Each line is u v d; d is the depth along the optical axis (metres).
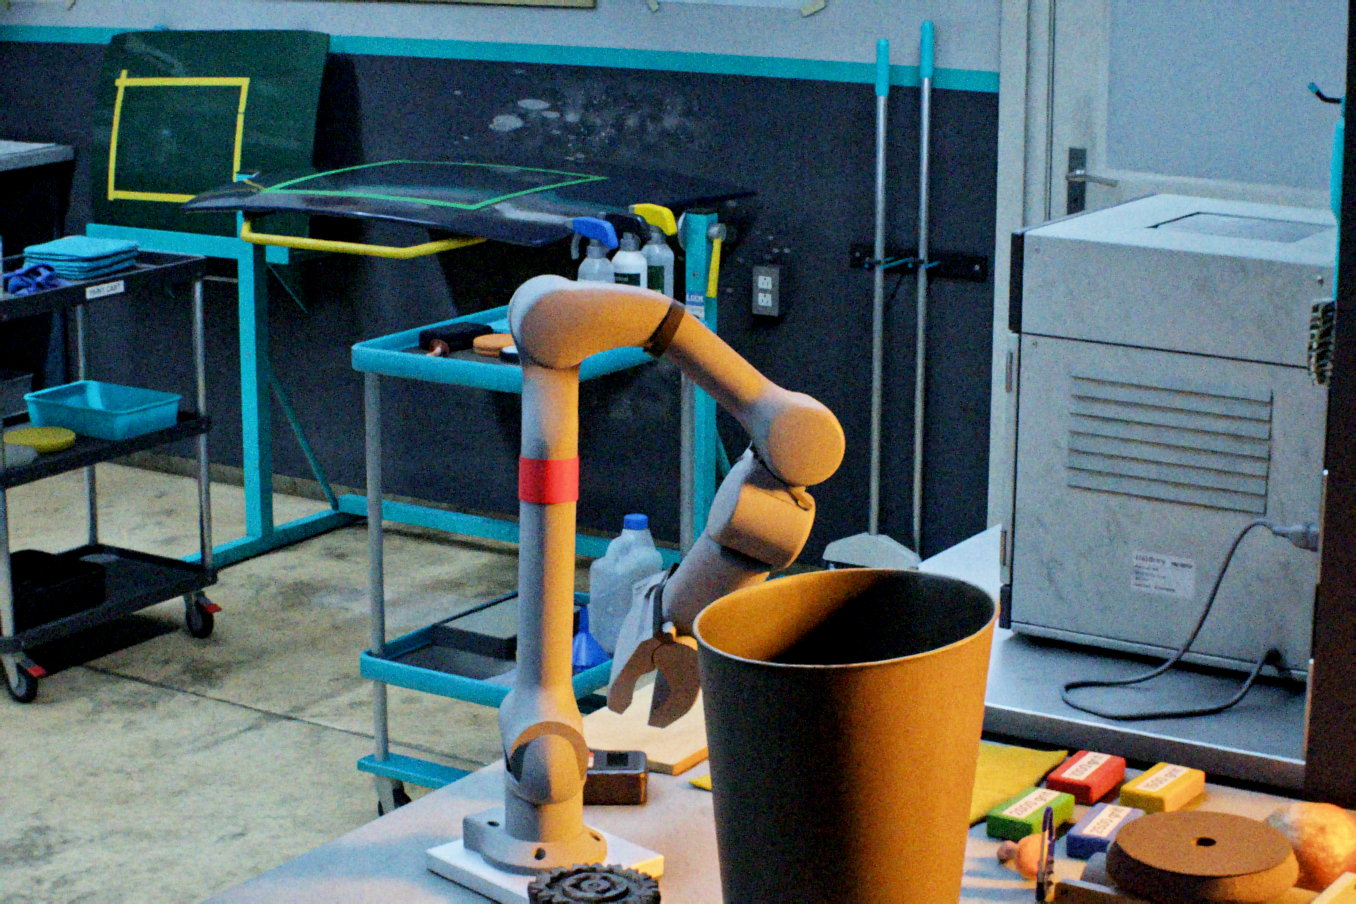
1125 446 2.684
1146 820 2.036
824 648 2.058
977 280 5.846
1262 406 2.595
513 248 6.502
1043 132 5.689
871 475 5.947
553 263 6.447
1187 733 2.519
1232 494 2.631
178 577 5.819
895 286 5.959
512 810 2.194
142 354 7.255
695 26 6.098
